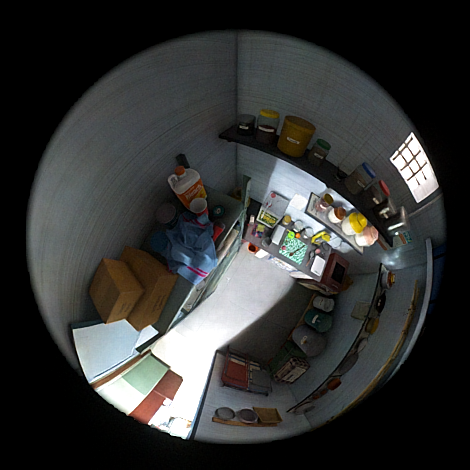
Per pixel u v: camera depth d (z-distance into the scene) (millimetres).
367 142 294
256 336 1767
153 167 428
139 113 196
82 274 245
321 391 395
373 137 236
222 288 2026
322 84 173
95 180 210
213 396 573
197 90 282
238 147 946
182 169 413
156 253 572
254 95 435
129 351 522
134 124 215
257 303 1951
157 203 577
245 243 2247
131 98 119
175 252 503
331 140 467
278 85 309
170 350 1607
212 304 1943
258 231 1467
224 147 807
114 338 346
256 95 431
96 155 164
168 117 308
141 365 1009
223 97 421
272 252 1400
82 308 222
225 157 911
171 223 528
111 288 239
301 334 1462
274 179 1091
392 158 249
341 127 347
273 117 441
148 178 439
